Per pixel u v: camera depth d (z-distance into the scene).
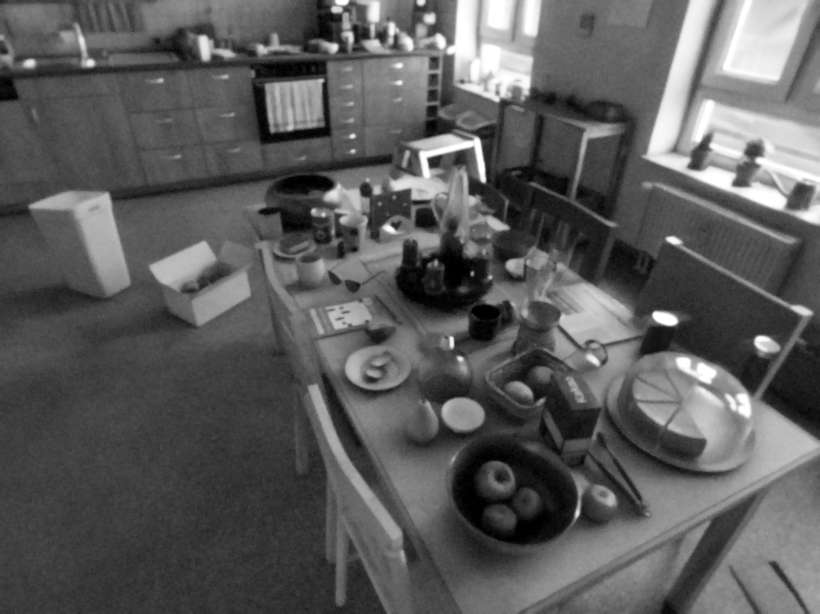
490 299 1.548
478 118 4.222
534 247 1.729
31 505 1.770
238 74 3.824
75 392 2.227
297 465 1.886
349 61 4.125
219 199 4.009
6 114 3.352
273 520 1.740
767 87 2.578
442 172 3.072
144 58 3.739
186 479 1.869
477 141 2.849
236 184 4.277
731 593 1.566
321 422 0.946
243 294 2.834
